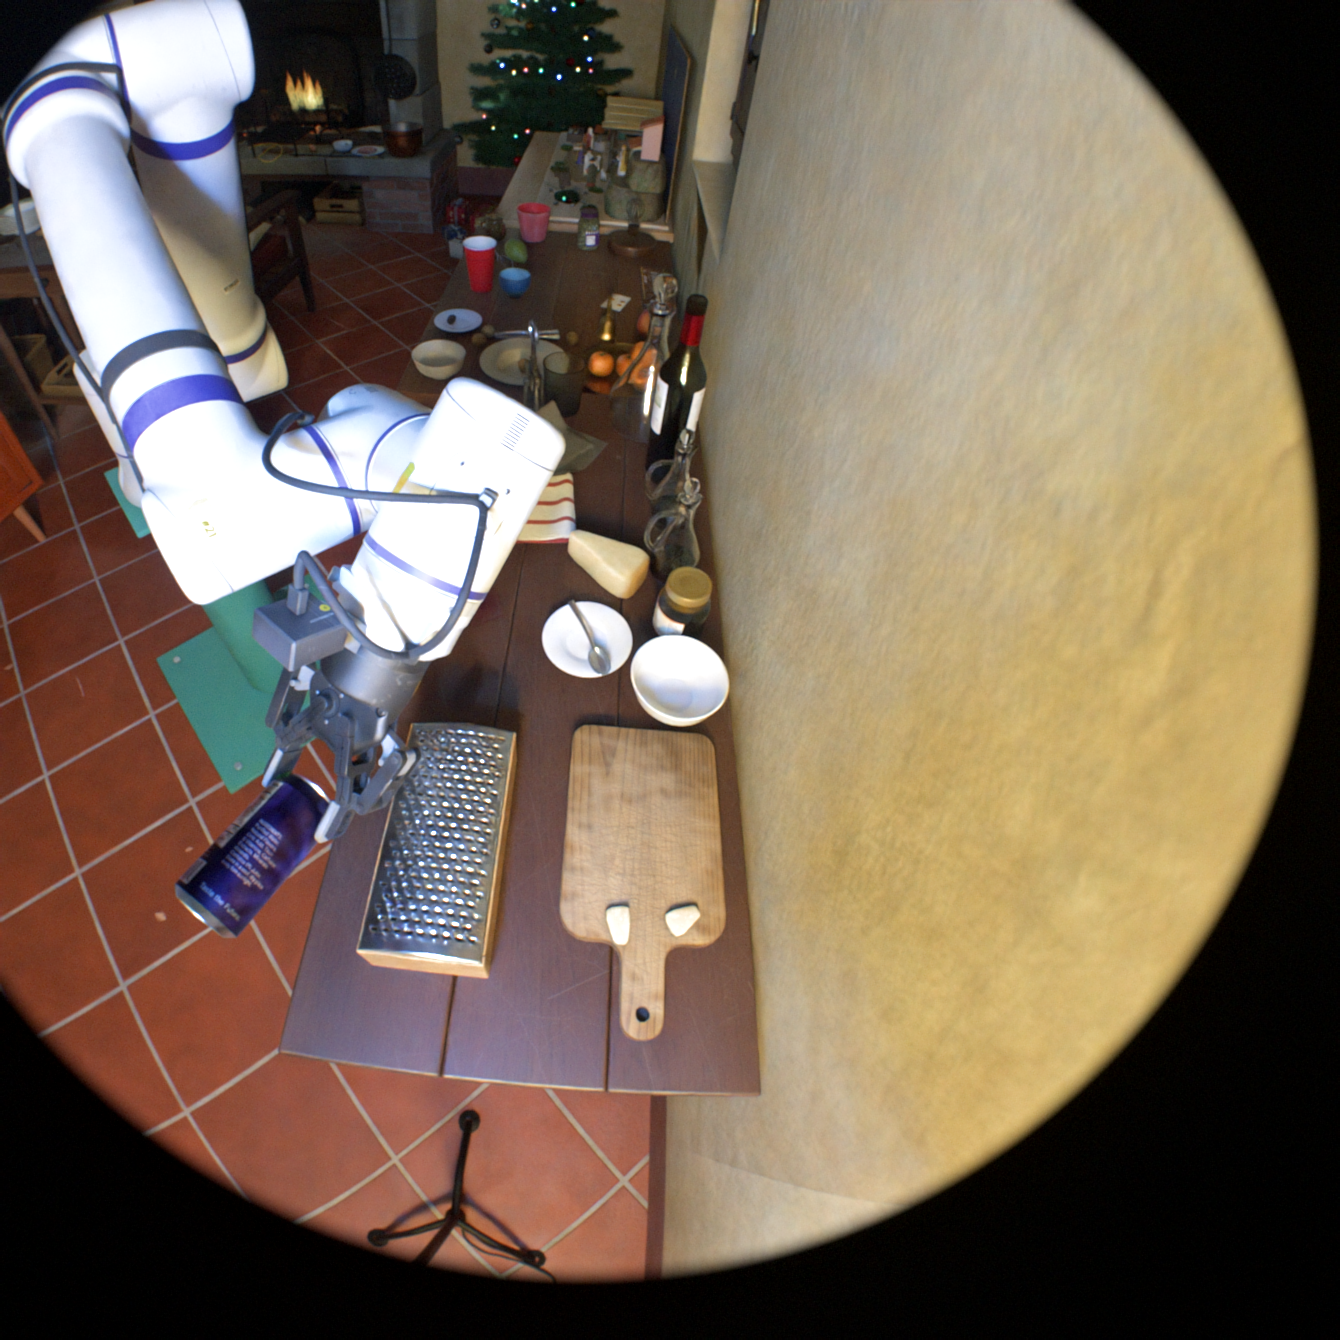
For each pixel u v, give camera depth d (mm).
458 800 619
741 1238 530
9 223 1876
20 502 1866
